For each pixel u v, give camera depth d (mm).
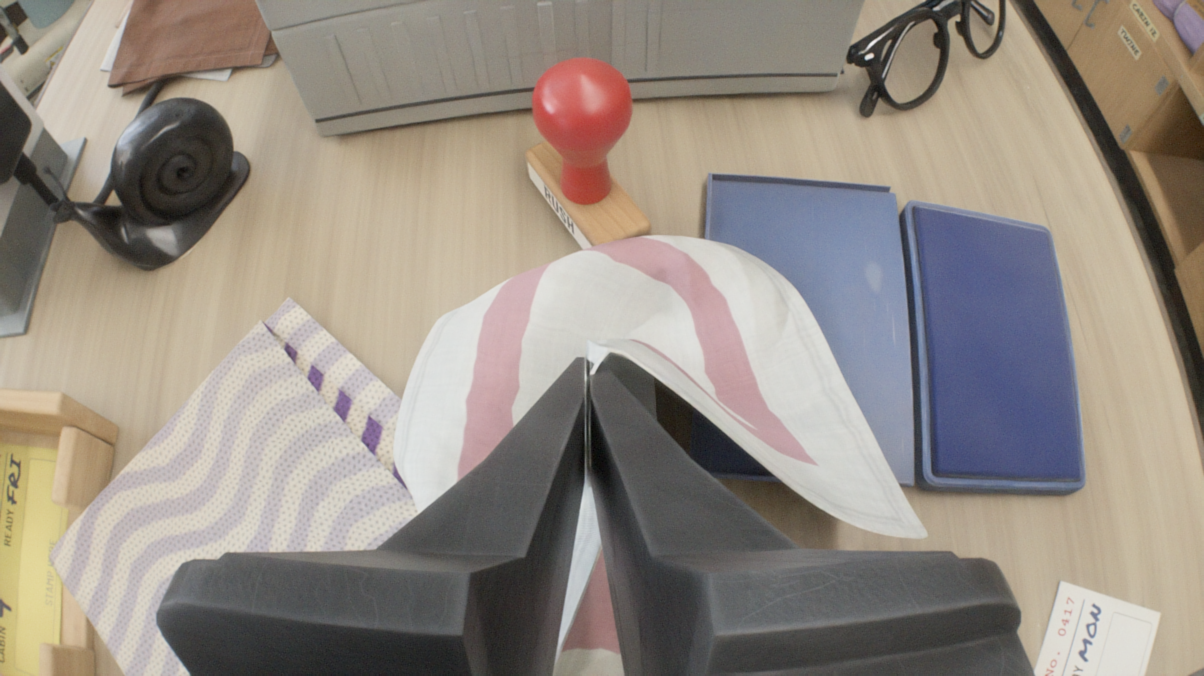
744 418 201
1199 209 1246
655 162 271
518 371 220
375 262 255
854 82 290
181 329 246
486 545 73
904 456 210
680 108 283
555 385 113
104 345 243
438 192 267
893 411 216
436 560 62
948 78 294
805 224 249
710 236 252
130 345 243
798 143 275
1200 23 991
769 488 218
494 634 60
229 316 247
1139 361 232
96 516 198
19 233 248
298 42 224
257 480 216
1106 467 215
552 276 221
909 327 237
